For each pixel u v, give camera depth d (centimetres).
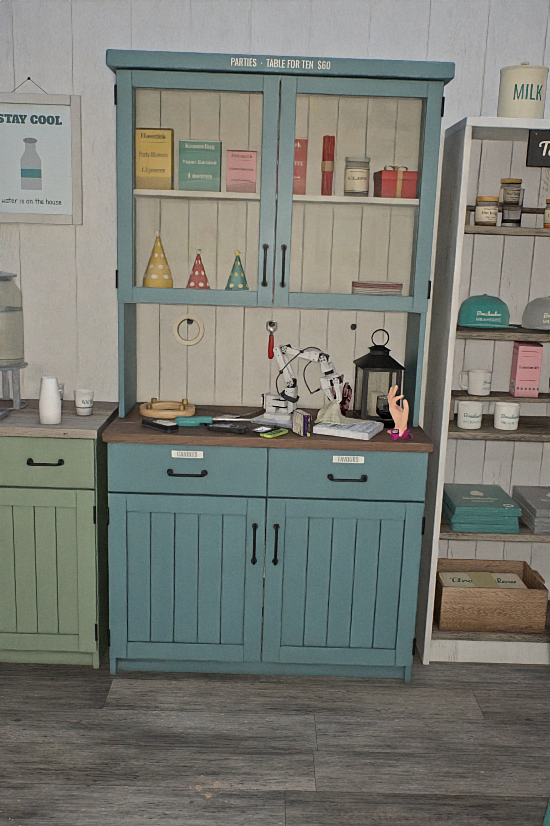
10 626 276.7
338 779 228.5
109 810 213.1
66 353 302.8
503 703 269.2
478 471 309.8
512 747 245.8
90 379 304.9
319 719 256.7
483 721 258.7
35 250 294.8
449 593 289.1
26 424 264.3
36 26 278.9
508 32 280.0
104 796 218.3
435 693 273.8
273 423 273.9
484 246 292.1
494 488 304.4
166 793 220.3
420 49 281.0
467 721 258.4
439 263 286.2
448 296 270.1
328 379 271.1
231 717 256.1
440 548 316.3
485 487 305.2
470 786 227.5
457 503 285.3
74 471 264.5
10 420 269.0
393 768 234.1
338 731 250.8
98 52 280.8
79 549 270.2
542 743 248.3
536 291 295.5
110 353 302.8
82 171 289.1
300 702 265.7
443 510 299.6
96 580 273.9
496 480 310.6
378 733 250.5
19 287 297.6
